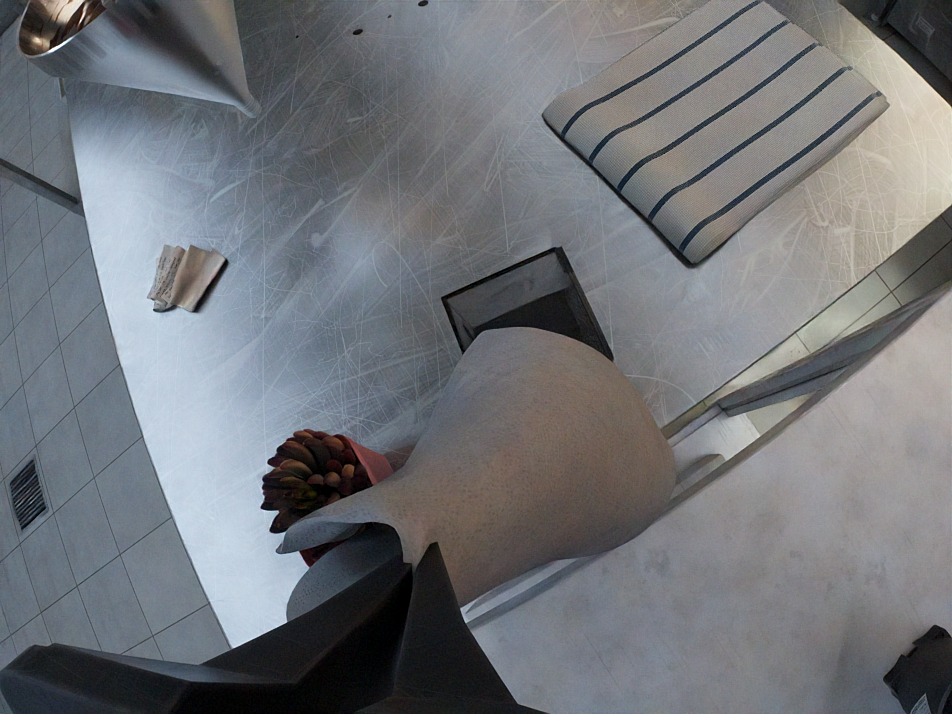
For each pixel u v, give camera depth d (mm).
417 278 403
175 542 1437
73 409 1652
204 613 1370
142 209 502
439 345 388
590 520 194
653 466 249
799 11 369
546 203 390
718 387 335
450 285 395
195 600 1384
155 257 481
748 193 346
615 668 303
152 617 1412
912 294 1076
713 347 341
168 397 443
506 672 319
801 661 274
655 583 308
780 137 348
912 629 258
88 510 1551
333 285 420
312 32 492
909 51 1173
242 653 68
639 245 367
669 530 313
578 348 250
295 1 512
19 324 1841
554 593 322
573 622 316
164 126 522
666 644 299
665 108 376
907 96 333
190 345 447
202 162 491
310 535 133
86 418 1625
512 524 141
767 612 287
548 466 161
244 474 408
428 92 437
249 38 517
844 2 1251
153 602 1420
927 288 1067
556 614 319
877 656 261
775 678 276
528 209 392
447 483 131
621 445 213
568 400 196
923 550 266
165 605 1407
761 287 340
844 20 357
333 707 70
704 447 1010
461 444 156
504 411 180
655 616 304
